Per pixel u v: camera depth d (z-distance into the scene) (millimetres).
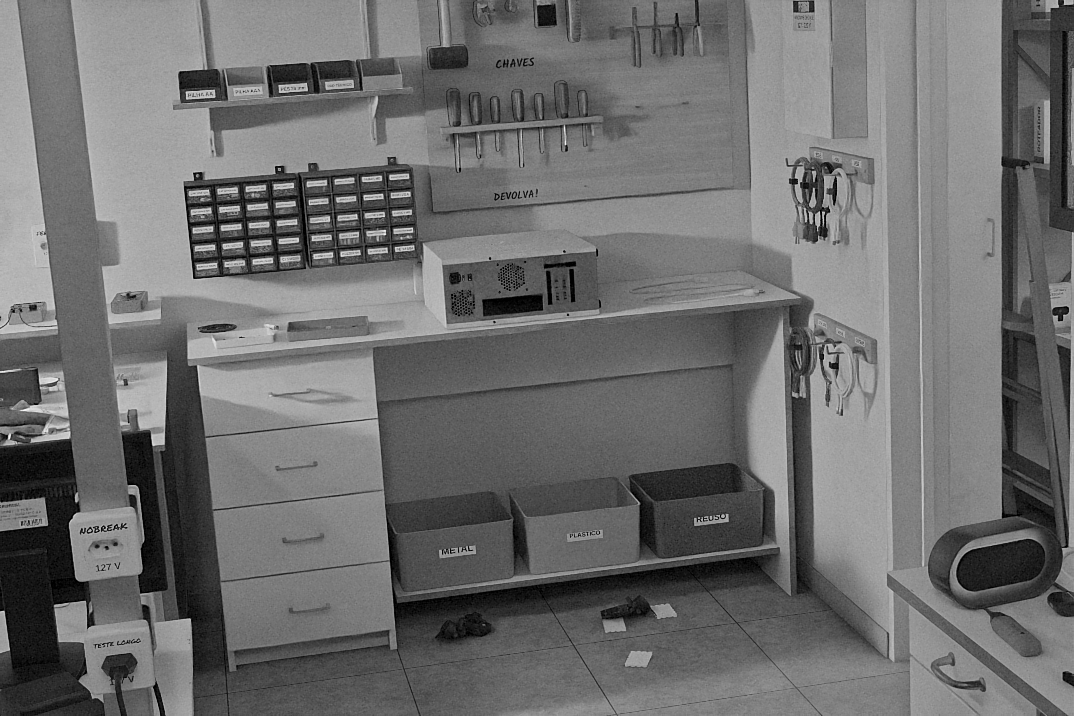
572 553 4571
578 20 4592
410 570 4479
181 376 4613
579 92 4661
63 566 2300
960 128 4482
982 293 4591
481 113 4584
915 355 3992
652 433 4938
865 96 3949
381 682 4213
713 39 4712
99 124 4436
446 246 4466
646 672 4176
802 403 4604
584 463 4912
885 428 4047
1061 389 4635
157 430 3705
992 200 4543
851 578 4373
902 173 3894
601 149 4706
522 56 4608
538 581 4546
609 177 4727
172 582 3729
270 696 4169
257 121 4521
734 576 4811
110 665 1779
